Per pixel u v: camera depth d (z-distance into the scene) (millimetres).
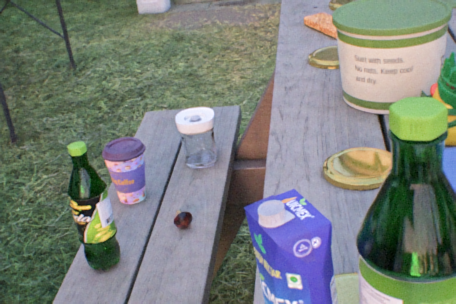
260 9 4079
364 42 818
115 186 1315
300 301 382
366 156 745
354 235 631
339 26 837
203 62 3313
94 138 2658
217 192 1325
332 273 393
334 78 985
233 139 1532
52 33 4091
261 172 1485
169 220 1254
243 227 1998
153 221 1270
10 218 2200
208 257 1137
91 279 1120
